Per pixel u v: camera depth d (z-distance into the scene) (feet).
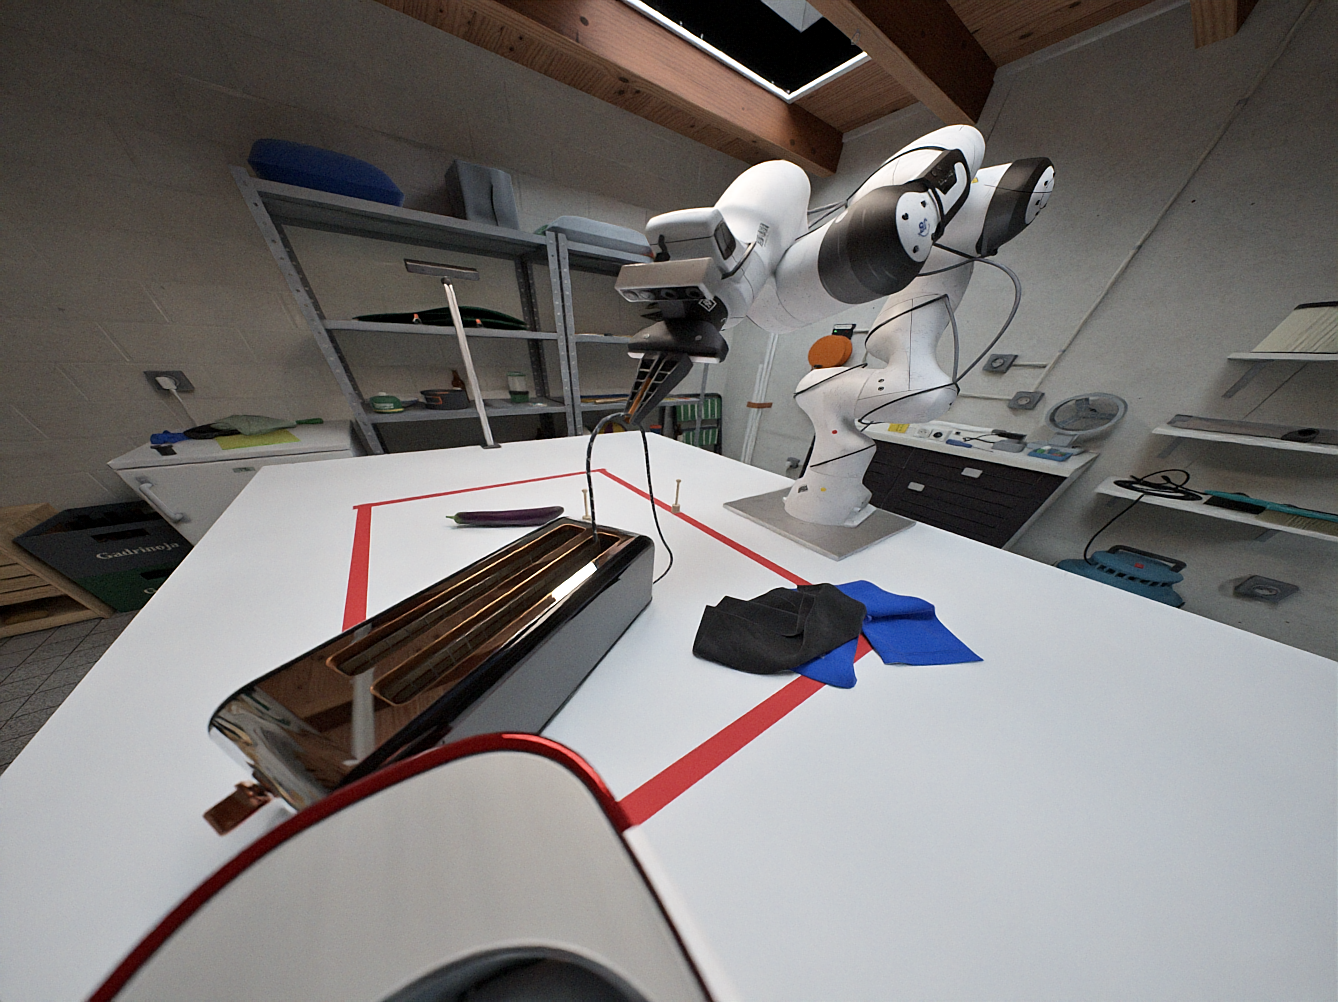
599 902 0.357
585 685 1.277
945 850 0.884
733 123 4.740
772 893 0.802
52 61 3.096
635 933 0.339
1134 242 3.976
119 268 3.815
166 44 3.308
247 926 0.334
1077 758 1.103
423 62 4.116
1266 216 3.380
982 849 0.888
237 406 4.861
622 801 0.953
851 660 1.373
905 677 1.361
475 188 4.388
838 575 1.980
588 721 1.154
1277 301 3.473
